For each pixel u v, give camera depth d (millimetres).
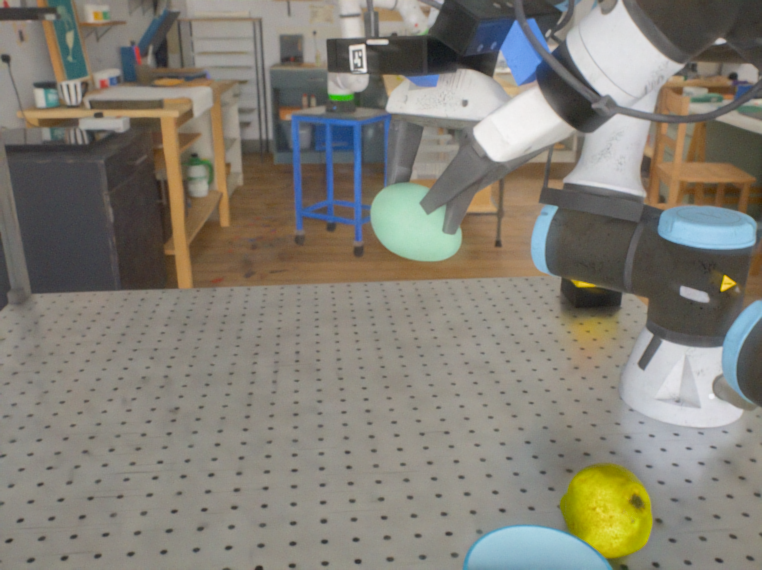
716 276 718
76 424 766
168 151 3277
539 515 627
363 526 615
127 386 842
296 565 572
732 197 4286
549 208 831
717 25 415
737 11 408
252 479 676
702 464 700
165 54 5555
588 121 475
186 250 3444
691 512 630
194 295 1104
